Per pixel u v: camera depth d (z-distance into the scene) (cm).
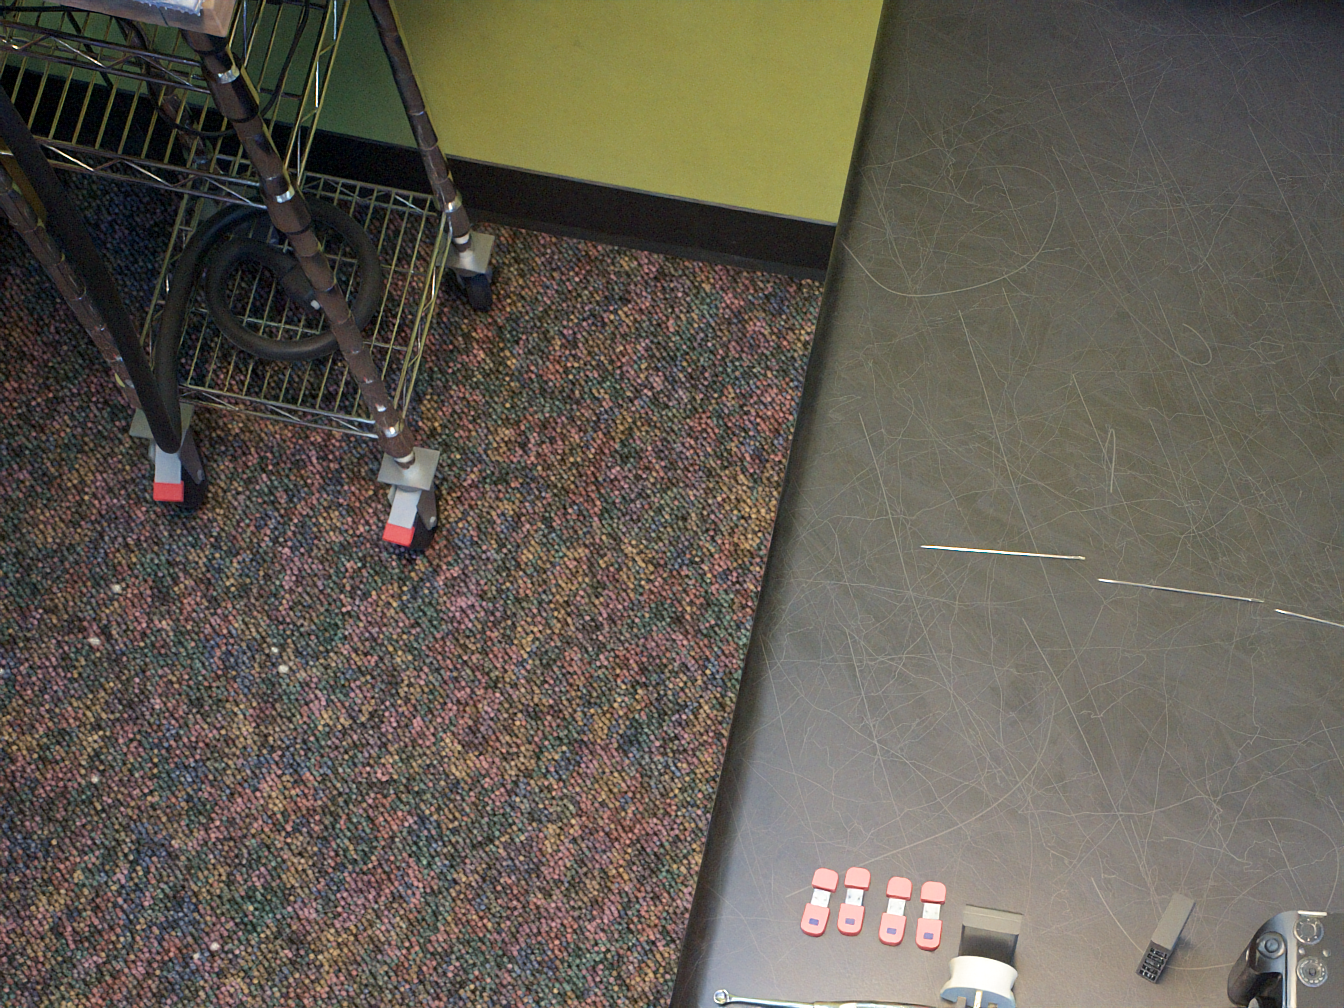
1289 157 153.3
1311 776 138.1
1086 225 151.7
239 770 219.9
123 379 210.7
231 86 161.2
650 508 229.8
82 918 214.7
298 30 178.4
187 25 152.3
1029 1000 133.2
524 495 230.3
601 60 212.1
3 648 224.2
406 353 213.0
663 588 226.7
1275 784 138.0
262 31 219.5
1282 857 136.3
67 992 212.2
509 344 236.3
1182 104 154.8
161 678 223.2
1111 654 141.0
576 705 222.3
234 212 215.4
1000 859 136.3
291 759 220.3
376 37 216.3
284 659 224.0
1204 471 145.4
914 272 150.7
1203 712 139.6
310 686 223.0
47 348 235.6
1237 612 142.0
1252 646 141.2
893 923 134.0
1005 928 126.1
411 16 212.1
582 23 207.6
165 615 225.5
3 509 229.4
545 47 212.1
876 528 144.2
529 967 212.9
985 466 145.6
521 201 237.0
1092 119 154.5
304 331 214.1
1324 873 135.9
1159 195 152.4
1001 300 149.8
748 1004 133.3
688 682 223.2
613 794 219.0
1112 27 156.9
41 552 227.8
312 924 214.5
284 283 212.4
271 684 223.0
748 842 137.0
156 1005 211.8
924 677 140.5
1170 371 147.9
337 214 215.3
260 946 213.7
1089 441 146.2
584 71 214.3
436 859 216.7
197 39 156.2
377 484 230.7
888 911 134.5
